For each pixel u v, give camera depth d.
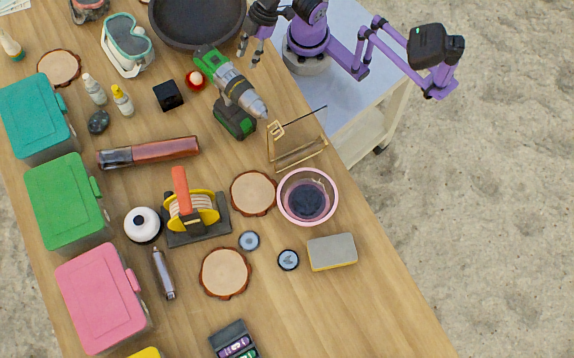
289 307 1.177
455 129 2.157
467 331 1.870
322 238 1.199
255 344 1.149
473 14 2.362
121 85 1.387
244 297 1.185
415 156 2.116
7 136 1.337
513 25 2.339
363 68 1.436
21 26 1.459
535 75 2.246
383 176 2.086
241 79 1.133
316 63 1.494
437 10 2.372
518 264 1.954
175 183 1.086
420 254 1.971
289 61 1.504
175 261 1.217
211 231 1.229
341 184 1.282
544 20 2.348
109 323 1.077
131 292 1.101
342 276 1.201
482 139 2.140
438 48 0.996
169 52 1.423
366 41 1.573
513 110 2.186
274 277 1.201
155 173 1.297
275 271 1.206
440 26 1.013
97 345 1.063
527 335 1.863
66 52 1.418
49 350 1.859
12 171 1.302
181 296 1.188
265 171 1.296
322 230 1.240
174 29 1.413
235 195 1.266
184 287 1.195
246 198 1.263
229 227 1.232
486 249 1.976
